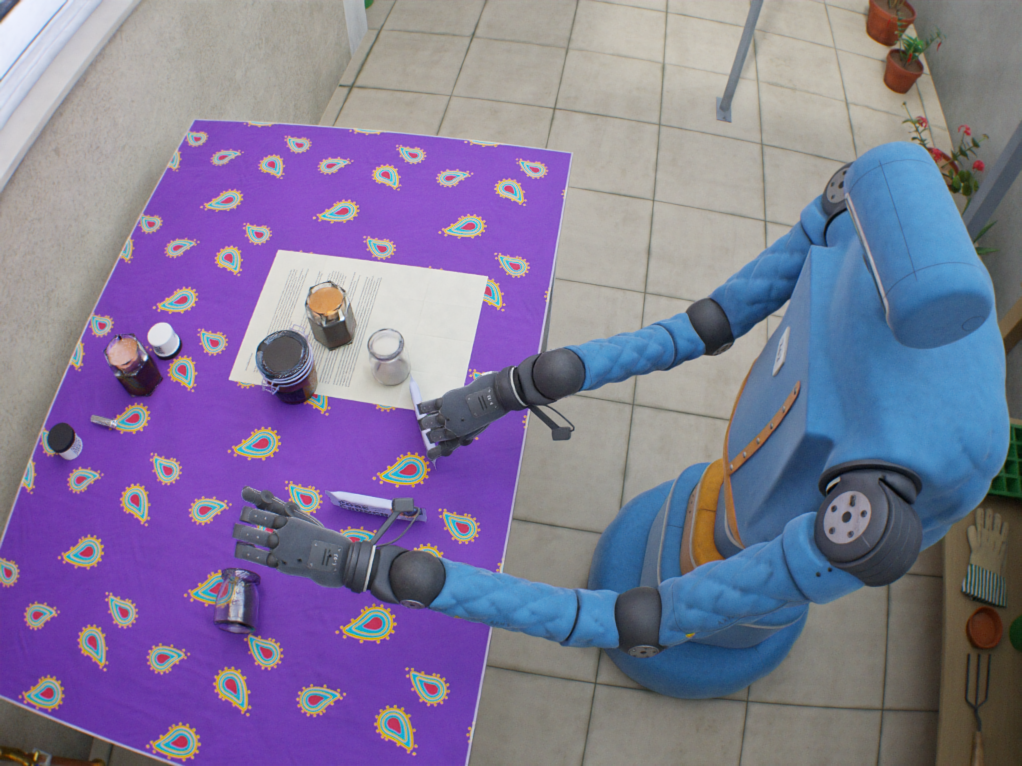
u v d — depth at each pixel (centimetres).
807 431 86.0
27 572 116.0
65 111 133.1
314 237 151.1
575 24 312.4
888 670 185.4
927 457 77.4
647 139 277.4
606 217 258.1
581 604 95.8
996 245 243.4
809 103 292.6
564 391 107.5
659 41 308.2
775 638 173.4
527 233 152.0
